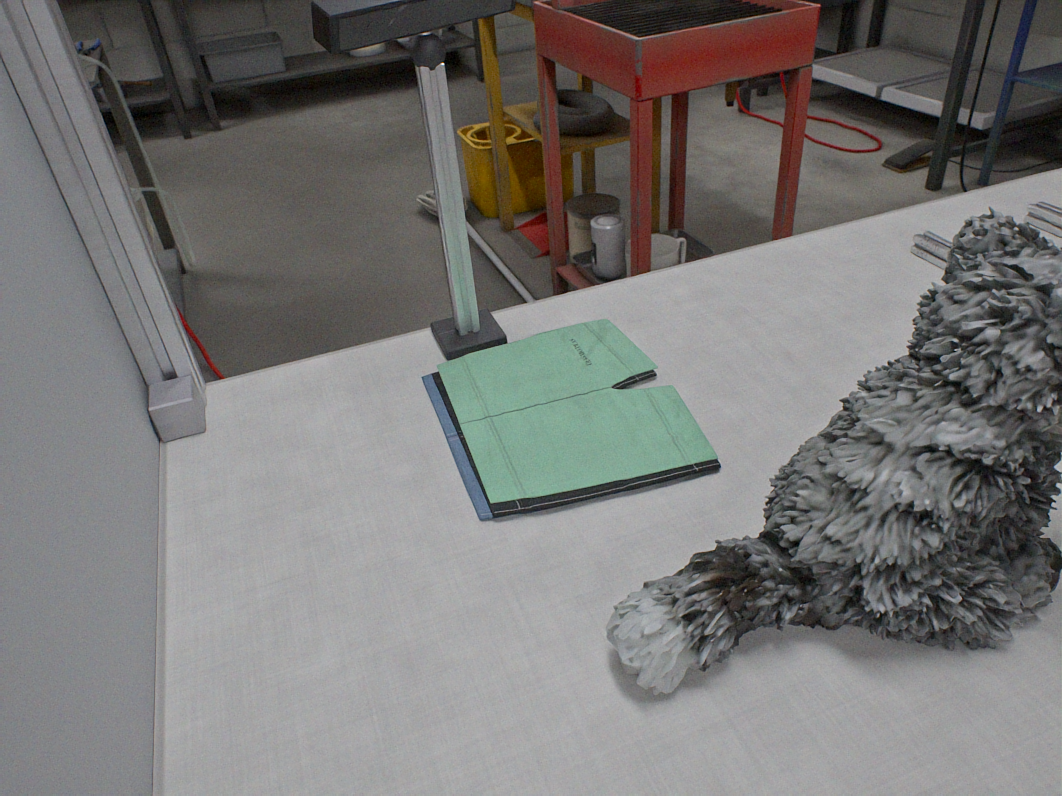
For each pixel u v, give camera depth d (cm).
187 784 42.6
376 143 381.8
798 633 47.3
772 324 75.3
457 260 71.9
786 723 42.8
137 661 45.8
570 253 261.4
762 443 61.5
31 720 31.3
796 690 44.3
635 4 196.5
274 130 411.7
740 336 74.0
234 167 368.6
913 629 44.2
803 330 74.0
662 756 41.8
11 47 53.0
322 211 316.8
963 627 44.3
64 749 33.4
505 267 255.2
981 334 41.7
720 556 46.2
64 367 47.7
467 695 45.6
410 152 367.3
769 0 182.2
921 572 42.4
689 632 42.9
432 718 44.6
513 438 62.8
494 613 50.2
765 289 80.8
